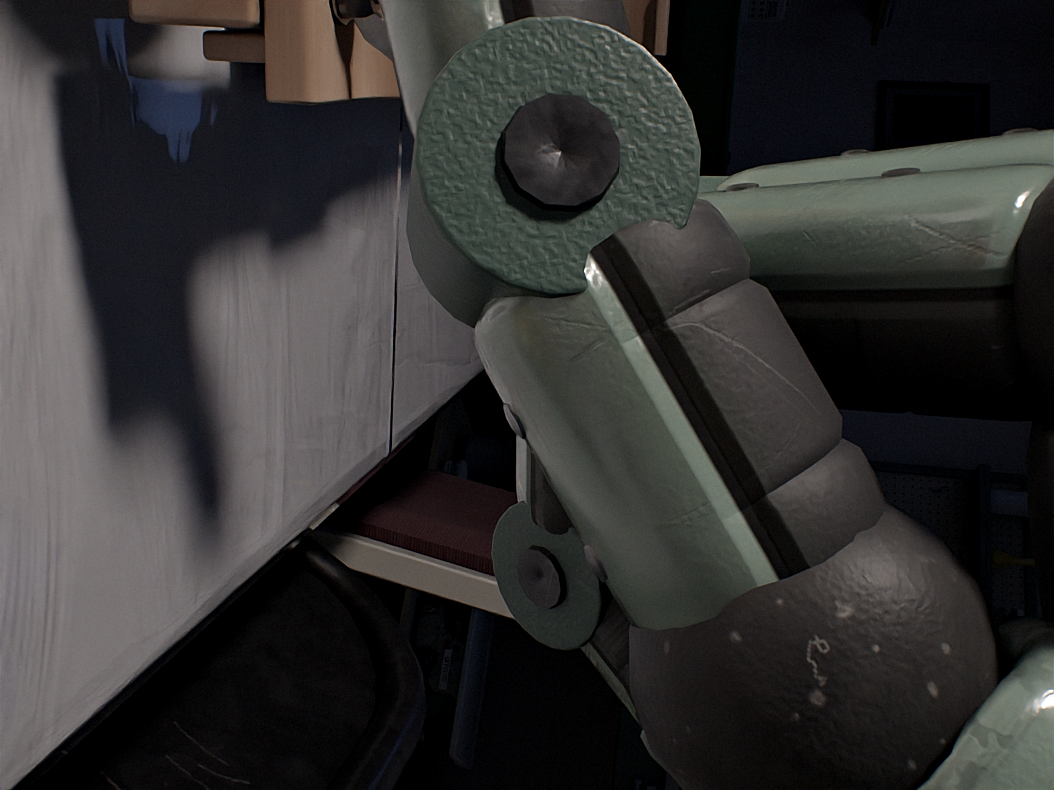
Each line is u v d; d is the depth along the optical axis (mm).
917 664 57
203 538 394
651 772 2914
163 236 348
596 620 90
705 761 58
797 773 56
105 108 311
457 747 3093
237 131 393
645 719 63
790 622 56
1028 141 79
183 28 350
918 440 3879
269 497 451
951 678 57
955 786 54
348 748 510
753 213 73
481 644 3308
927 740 56
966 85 4381
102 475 325
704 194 80
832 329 68
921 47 4489
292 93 275
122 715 461
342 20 281
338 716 524
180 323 364
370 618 577
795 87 4474
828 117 4407
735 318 59
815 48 4536
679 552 58
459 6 61
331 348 508
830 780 56
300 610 568
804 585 57
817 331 69
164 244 349
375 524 822
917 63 4463
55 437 300
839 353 68
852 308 67
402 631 578
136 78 325
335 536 801
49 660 307
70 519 311
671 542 58
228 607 545
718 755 58
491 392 3978
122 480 336
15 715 294
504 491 1200
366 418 569
